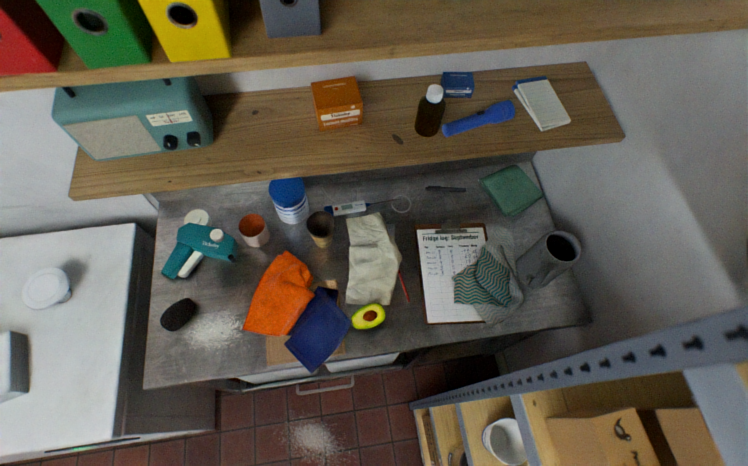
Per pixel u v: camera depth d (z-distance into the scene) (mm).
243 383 1744
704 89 749
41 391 1048
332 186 1309
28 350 1091
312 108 920
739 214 713
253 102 923
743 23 584
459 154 875
